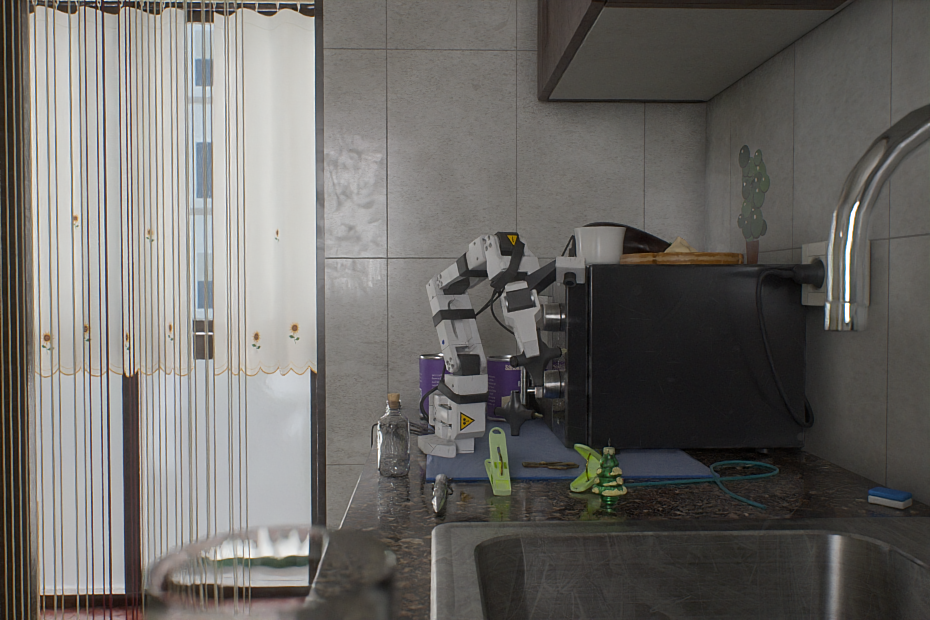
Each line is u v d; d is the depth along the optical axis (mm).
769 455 1101
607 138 1542
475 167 1534
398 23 1521
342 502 1542
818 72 1093
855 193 505
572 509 836
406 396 1541
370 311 1534
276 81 2743
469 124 1531
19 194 1633
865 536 738
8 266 1483
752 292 1059
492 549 730
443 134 1530
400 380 1540
